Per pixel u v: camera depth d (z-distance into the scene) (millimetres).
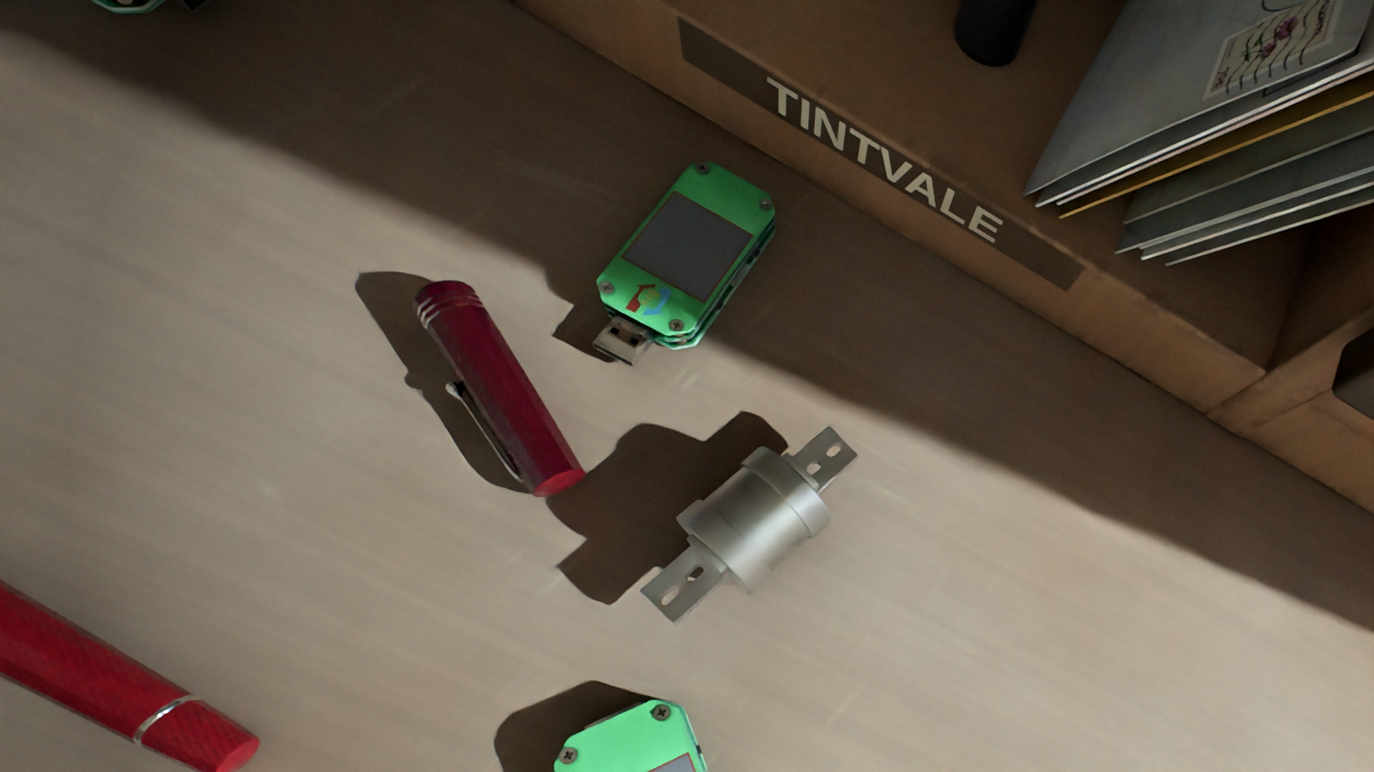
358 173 208
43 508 167
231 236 194
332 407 190
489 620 188
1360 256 219
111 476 173
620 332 209
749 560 187
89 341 178
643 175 234
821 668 210
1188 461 269
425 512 190
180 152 195
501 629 188
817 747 204
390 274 203
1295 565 271
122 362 179
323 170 205
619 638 196
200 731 157
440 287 192
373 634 180
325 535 182
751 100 227
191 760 156
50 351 175
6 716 156
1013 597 233
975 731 218
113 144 191
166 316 185
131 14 201
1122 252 235
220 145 199
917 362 246
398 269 204
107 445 174
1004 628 230
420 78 221
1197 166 222
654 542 205
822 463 209
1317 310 228
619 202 229
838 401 233
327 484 185
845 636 214
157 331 183
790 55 217
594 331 216
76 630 157
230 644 171
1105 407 264
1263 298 249
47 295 178
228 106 202
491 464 198
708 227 224
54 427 172
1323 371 226
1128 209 241
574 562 198
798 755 202
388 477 190
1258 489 275
